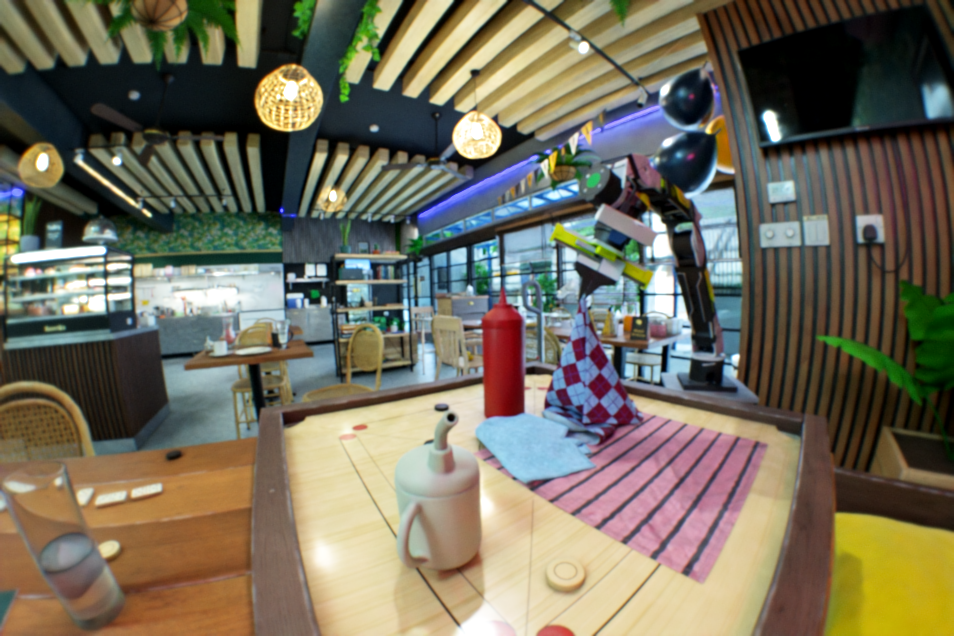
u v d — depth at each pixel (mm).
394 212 6641
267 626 130
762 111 728
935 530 186
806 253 741
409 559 187
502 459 387
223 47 1515
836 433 670
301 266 7013
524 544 247
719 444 376
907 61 277
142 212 3652
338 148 3579
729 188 2043
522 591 194
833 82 500
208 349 1521
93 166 2080
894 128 393
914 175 397
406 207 6315
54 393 432
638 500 290
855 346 495
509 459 383
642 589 178
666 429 453
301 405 567
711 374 683
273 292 6679
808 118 607
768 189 805
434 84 2522
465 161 4821
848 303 637
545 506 302
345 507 299
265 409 533
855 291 621
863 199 556
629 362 2466
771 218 826
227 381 3595
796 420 365
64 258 1309
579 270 494
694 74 924
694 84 927
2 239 1567
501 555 235
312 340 6661
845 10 380
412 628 161
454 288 9627
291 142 2786
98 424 1365
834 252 661
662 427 462
